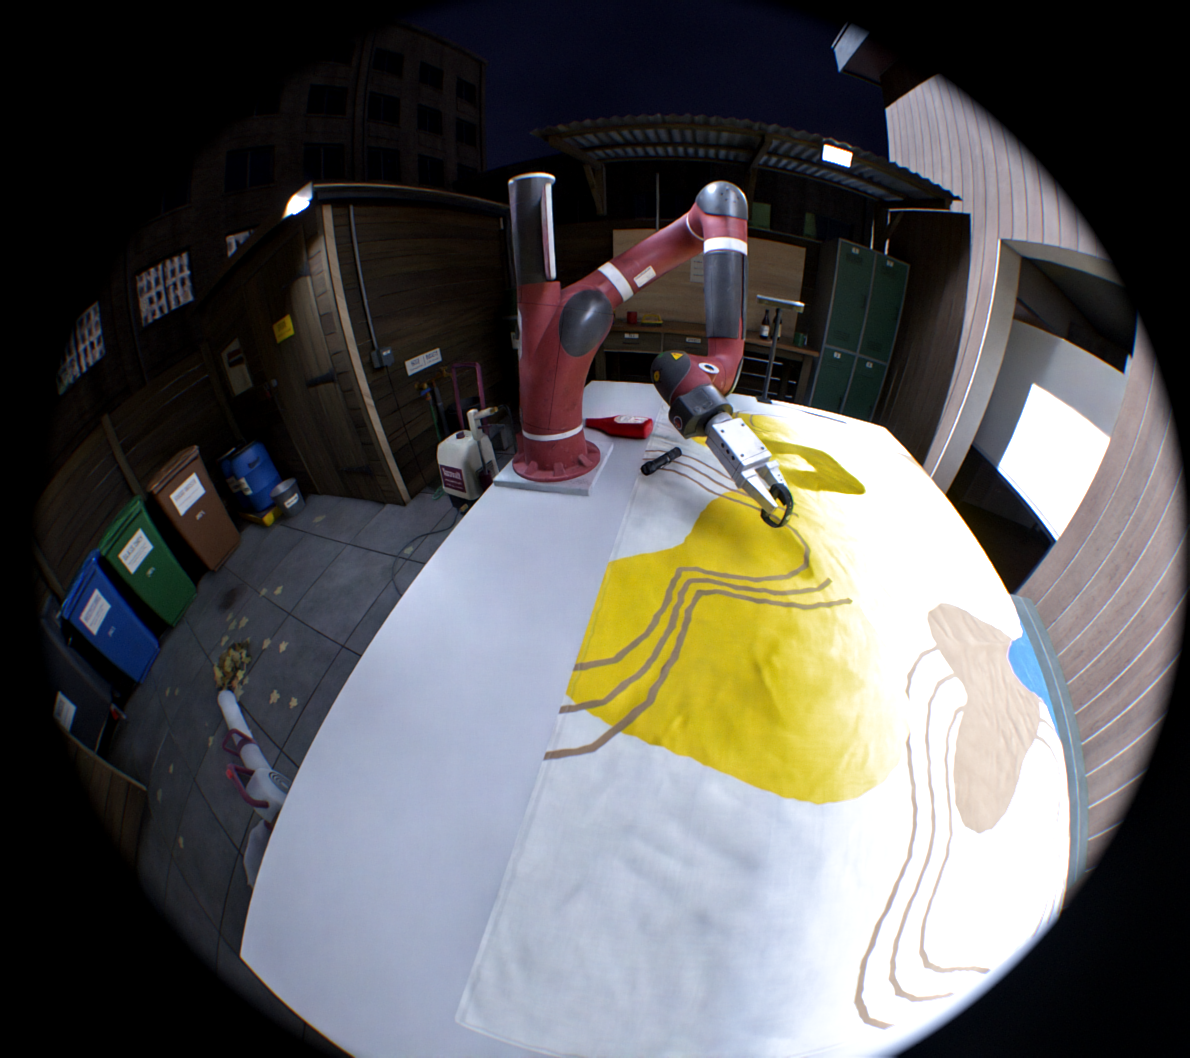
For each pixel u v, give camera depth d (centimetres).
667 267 61.2
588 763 32.3
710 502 65.9
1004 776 18.9
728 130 76.8
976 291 70.6
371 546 177.9
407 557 170.2
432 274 164.8
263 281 93.0
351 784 27.4
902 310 148.3
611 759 32.6
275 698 101.4
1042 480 75.6
